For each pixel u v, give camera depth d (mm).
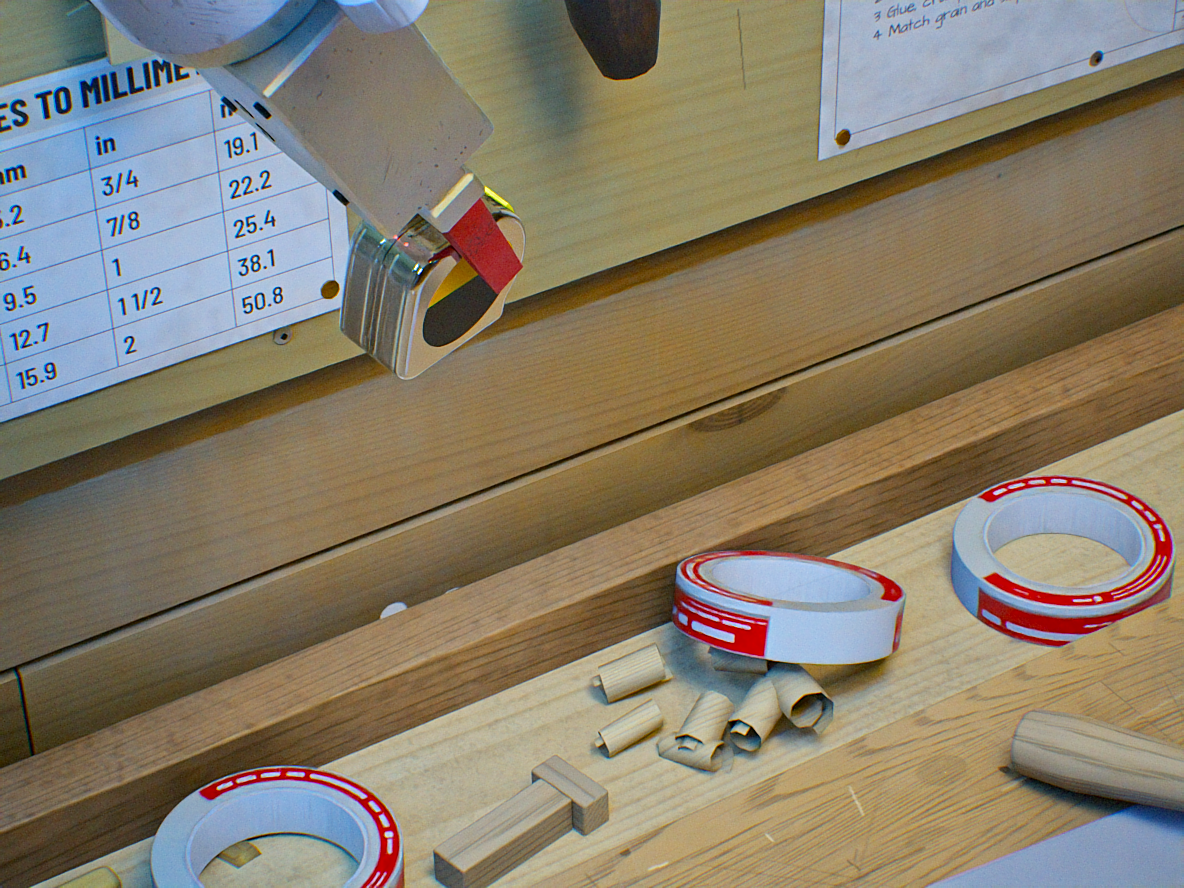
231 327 1221
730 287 1402
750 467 1474
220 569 1314
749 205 1353
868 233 1436
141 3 790
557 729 1344
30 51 1104
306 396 1291
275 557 1328
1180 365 1529
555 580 1376
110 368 1197
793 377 1462
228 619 1331
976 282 1499
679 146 1311
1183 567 1435
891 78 1362
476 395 1346
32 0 1094
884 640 1331
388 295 951
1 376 1169
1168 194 1548
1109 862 1202
